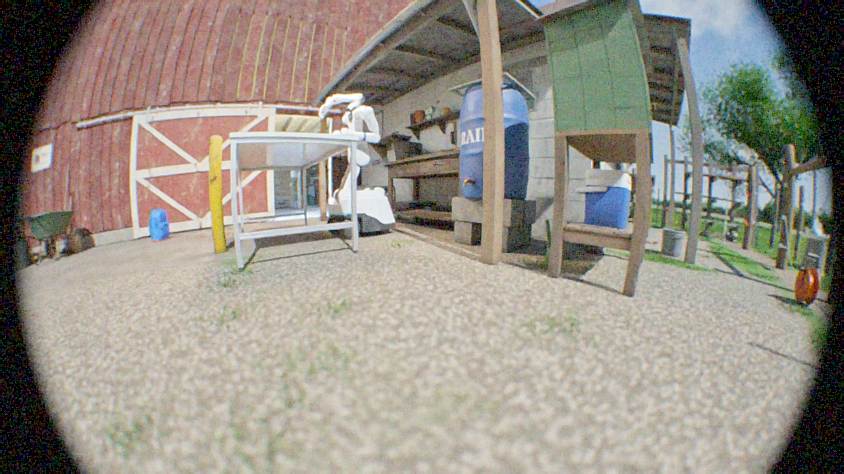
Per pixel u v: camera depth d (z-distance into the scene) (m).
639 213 0.837
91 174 1.606
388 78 3.147
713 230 3.981
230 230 3.041
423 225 3.286
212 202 1.552
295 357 0.554
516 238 1.840
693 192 1.257
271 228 3.150
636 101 0.740
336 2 3.776
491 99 1.282
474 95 1.676
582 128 0.972
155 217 2.143
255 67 3.298
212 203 1.553
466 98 1.752
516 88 1.646
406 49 2.230
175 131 2.603
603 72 0.815
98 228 1.860
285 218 4.665
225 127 3.199
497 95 1.276
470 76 2.702
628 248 0.900
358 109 2.123
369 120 2.151
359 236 2.435
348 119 2.323
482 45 1.237
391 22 1.652
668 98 2.305
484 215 1.460
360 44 4.449
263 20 3.010
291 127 5.653
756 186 2.025
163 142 2.497
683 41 0.930
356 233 1.725
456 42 2.216
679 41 0.959
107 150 1.765
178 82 2.392
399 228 2.997
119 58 1.355
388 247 1.931
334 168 4.778
